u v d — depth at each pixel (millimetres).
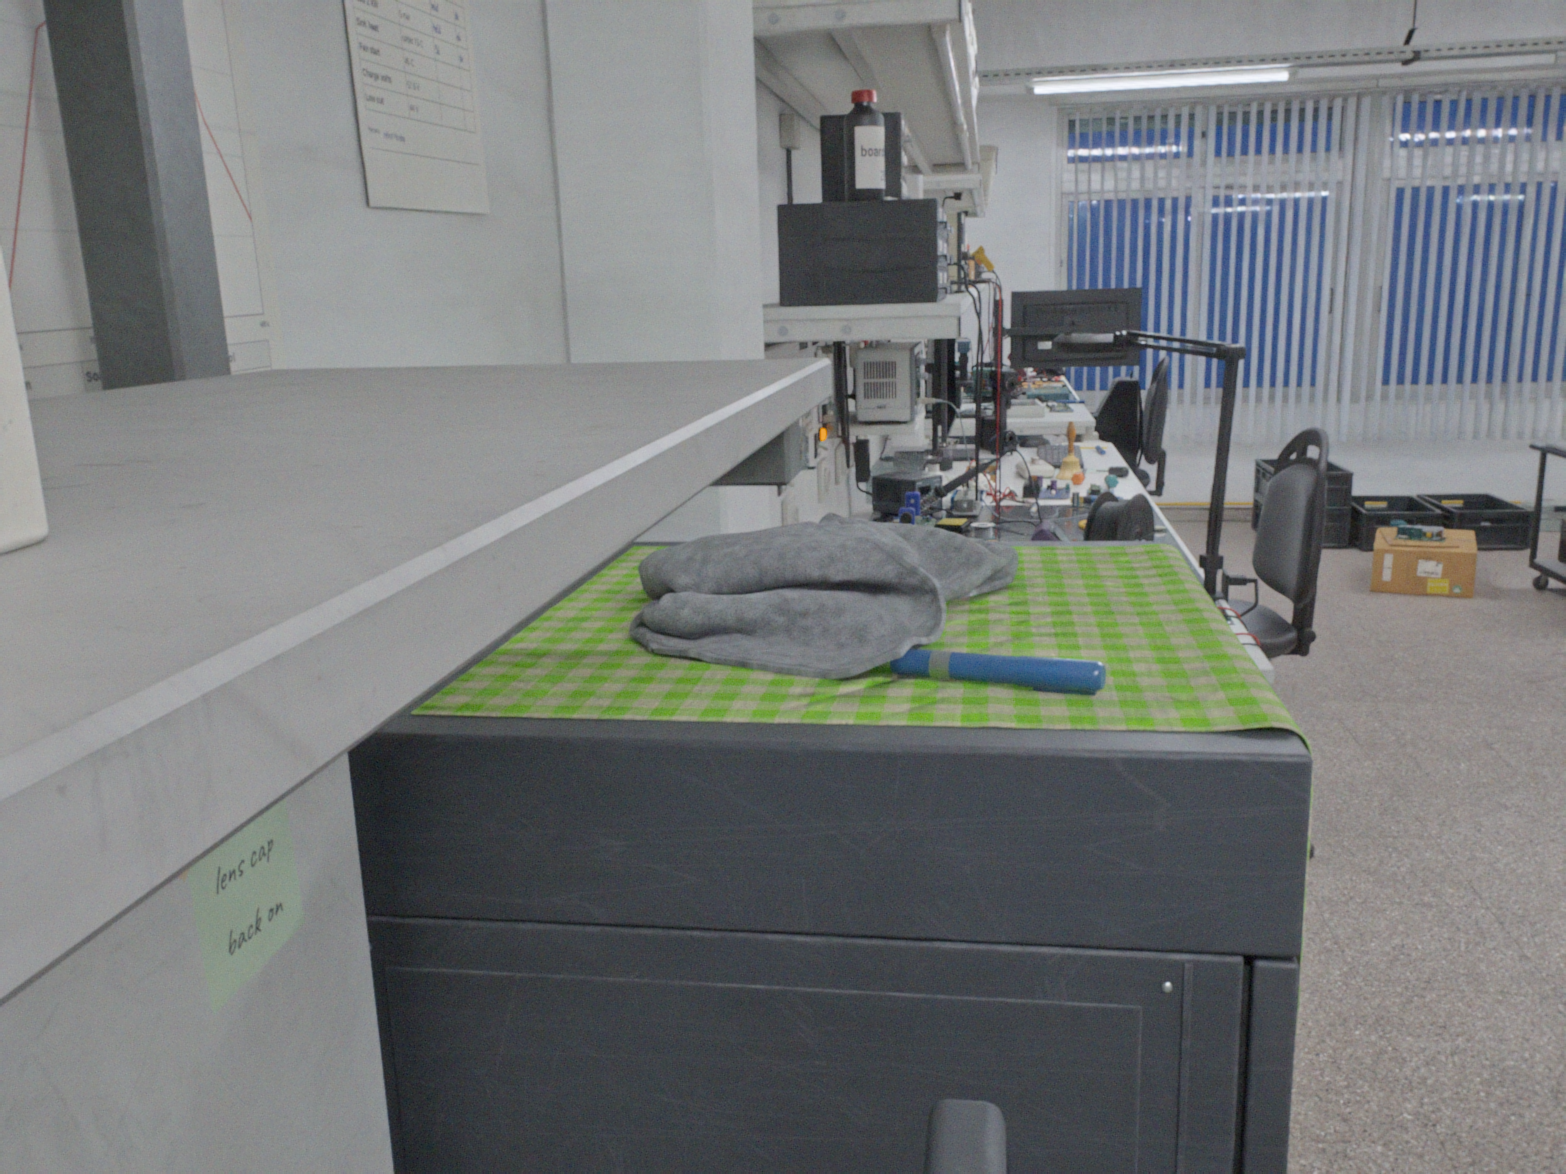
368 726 150
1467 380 7667
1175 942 668
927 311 1799
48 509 215
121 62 527
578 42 1167
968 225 7963
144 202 539
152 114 535
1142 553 1092
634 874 705
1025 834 666
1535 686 4804
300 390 473
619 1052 731
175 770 114
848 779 674
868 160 1830
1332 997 2802
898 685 762
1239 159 7546
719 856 695
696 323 1208
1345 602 6081
